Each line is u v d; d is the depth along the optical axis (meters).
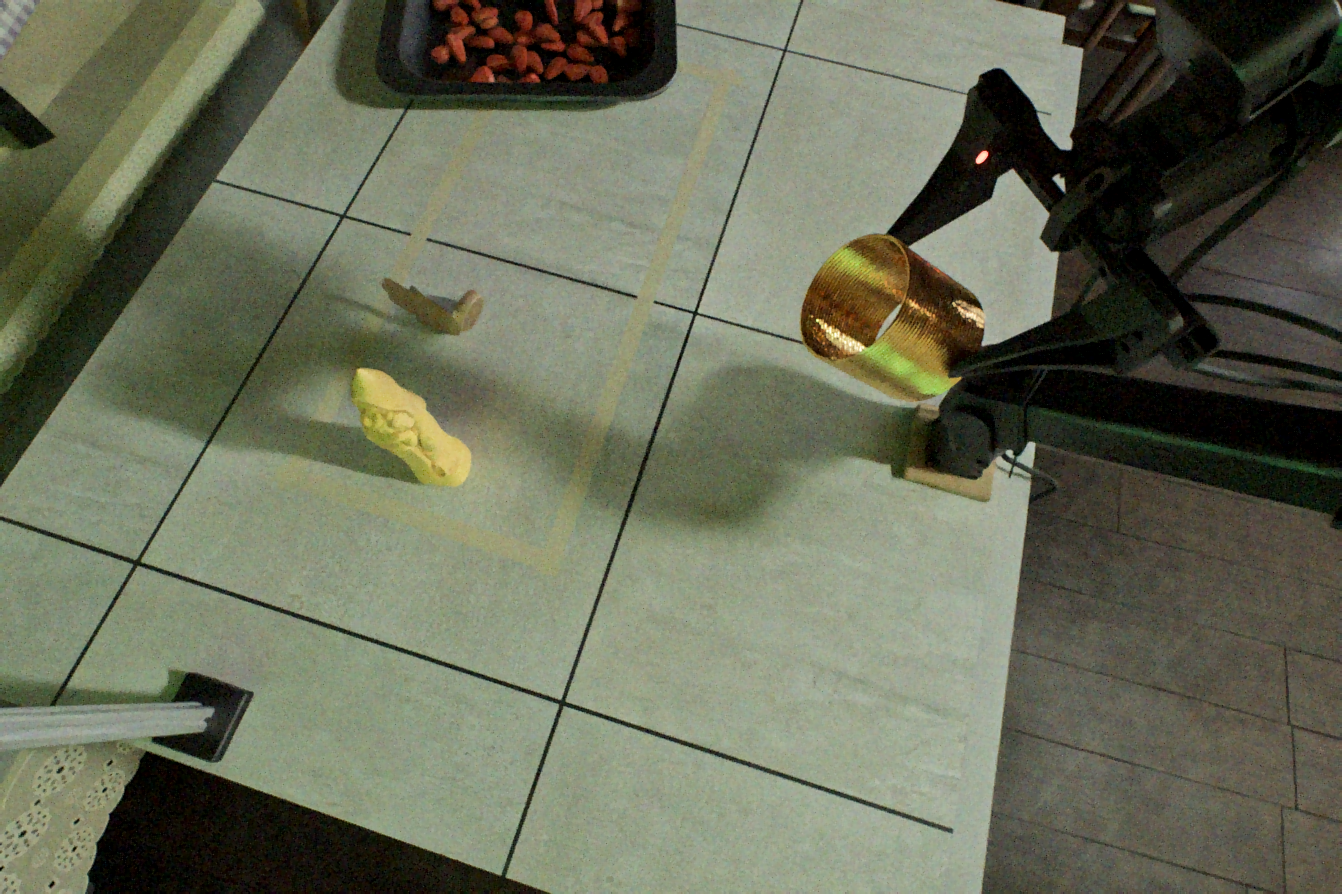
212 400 0.632
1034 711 1.343
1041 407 0.473
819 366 0.661
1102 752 1.320
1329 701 1.365
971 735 0.549
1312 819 1.288
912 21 0.833
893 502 0.614
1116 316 0.257
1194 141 0.247
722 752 0.537
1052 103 0.791
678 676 0.556
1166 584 1.440
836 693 0.555
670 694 0.551
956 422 0.521
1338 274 1.736
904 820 0.523
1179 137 0.251
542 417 0.634
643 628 0.569
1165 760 1.318
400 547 0.588
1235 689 1.368
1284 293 1.711
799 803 0.525
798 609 0.578
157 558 0.579
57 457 0.608
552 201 0.723
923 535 0.604
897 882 0.508
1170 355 0.267
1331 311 1.695
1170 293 0.270
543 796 0.523
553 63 0.772
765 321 0.677
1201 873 1.251
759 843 0.515
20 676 0.543
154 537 0.585
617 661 0.559
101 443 0.614
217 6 0.935
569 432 0.630
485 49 0.787
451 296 0.678
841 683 0.558
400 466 0.614
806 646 0.567
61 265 0.798
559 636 0.565
